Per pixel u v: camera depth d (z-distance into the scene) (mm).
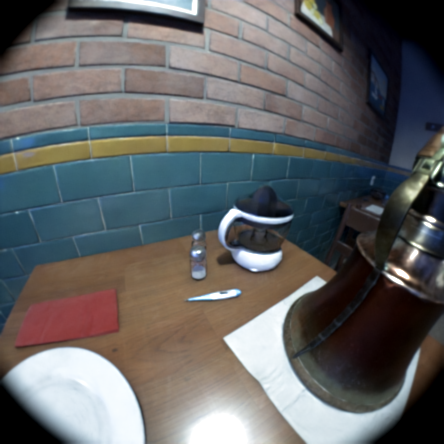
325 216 1027
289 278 393
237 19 356
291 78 523
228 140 515
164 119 409
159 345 235
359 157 1014
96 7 195
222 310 310
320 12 429
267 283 380
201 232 428
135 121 377
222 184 568
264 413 147
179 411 149
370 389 123
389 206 109
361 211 593
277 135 596
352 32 561
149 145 415
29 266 349
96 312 265
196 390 176
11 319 198
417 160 119
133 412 128
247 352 231
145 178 444
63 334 208
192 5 284
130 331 250
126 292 331
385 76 862
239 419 142
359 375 134
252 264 404
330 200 985
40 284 300
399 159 1396
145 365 201
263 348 237
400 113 1241
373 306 140
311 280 382
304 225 927
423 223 113
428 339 181
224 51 388
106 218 430
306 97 591
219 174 548
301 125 635
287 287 366
